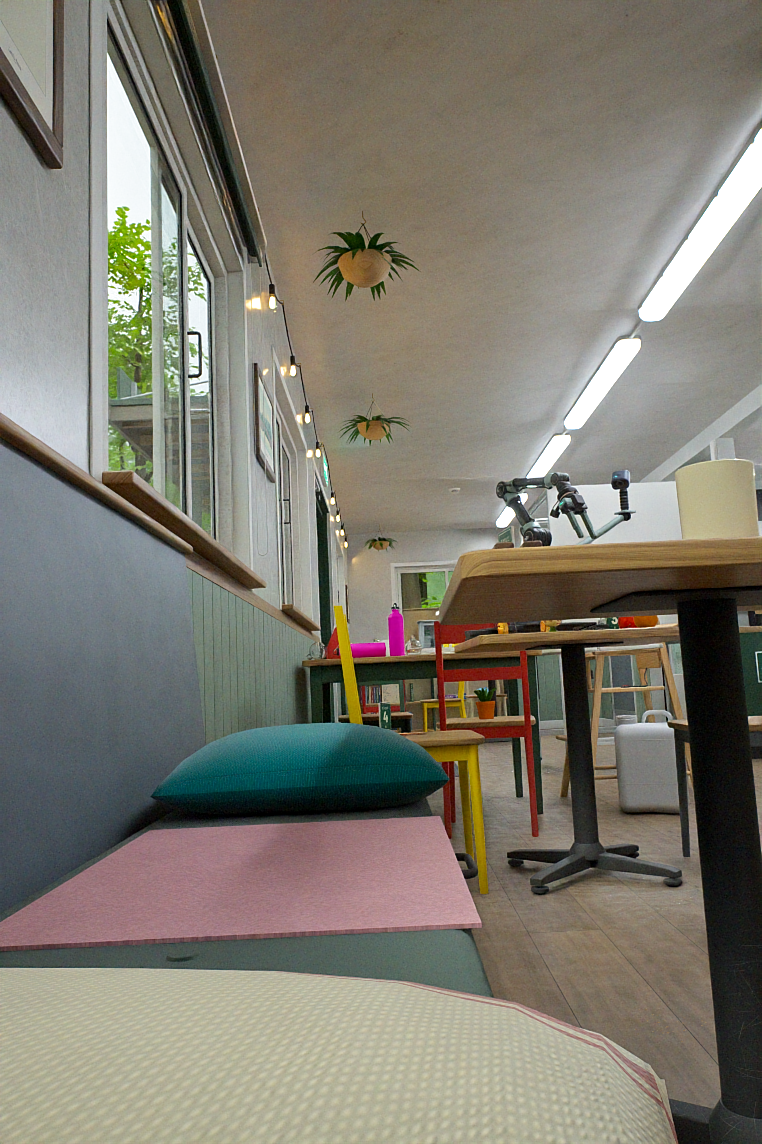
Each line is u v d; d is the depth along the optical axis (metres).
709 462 0.920
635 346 4.843
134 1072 0.138
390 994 0.201
